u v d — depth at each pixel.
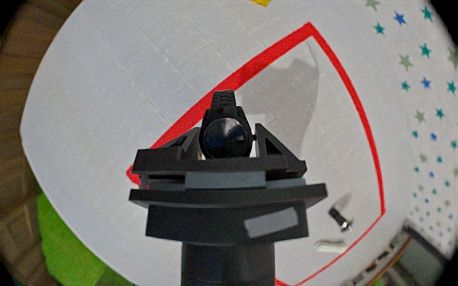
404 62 0.184
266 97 0.270
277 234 0.060
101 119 0.264
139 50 0.239
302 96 0.271
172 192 0.072
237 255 0.060
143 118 0.269
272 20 0.235
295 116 0.279
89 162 0.282
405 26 0.102
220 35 0.242
